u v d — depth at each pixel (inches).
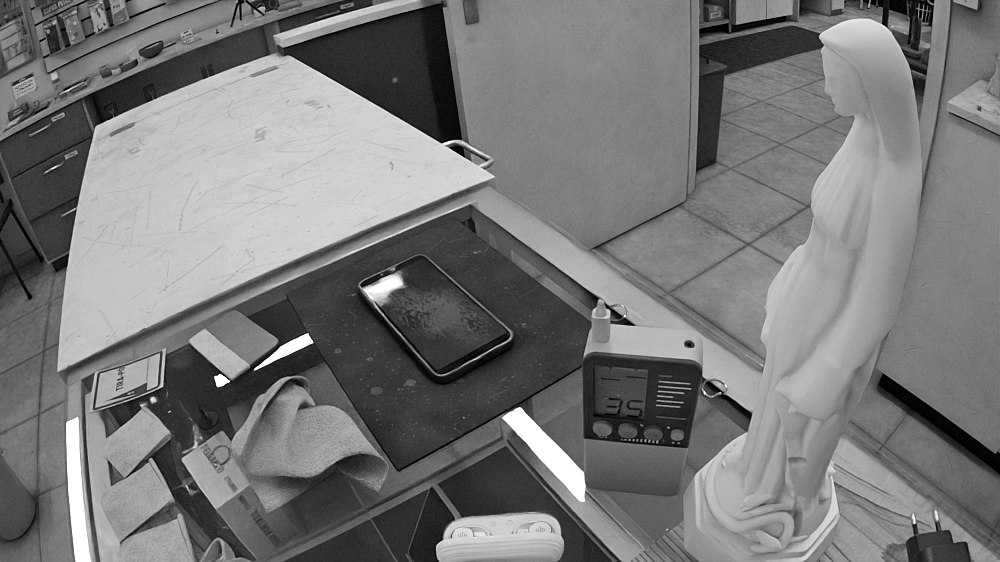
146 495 15.05
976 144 38.32
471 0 59.24
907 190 6.70
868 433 55.19
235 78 53.94
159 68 111.69
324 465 14.82
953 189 42.21
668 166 89.91
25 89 94.22
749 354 67.73
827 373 8.04
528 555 11.63
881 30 6.11
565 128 74.95
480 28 61.70
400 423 17.08
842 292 8.10
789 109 126.26
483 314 20.04
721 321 72.98
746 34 181.85
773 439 10.44
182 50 99.63
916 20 133.41
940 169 42.78
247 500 20.67
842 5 209.35
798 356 9.09
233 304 23.45
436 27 65.88
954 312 46.15
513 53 65.53
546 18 65.64
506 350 19.11
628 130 81.46
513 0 62.17
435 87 69.67
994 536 40.35
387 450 16.30
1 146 84.49
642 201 90.01
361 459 16.04
